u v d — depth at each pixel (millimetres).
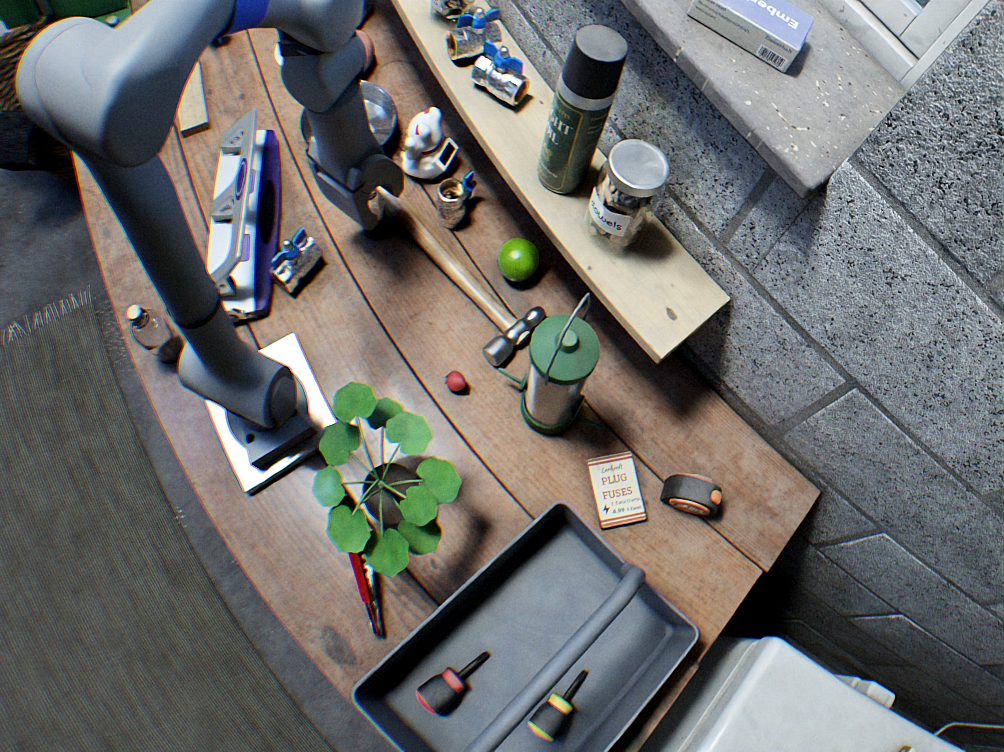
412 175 583
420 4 537
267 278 374
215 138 377
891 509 720
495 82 540
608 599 368
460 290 574
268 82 464
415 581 358
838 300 573
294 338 378
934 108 439
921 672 1033
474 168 671
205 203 344
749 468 711
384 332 476
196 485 226
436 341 520
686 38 484
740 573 608
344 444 314
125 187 119
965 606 786
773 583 1074
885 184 488
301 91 301
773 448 754
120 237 238
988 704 1008
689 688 614
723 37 522
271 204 415
